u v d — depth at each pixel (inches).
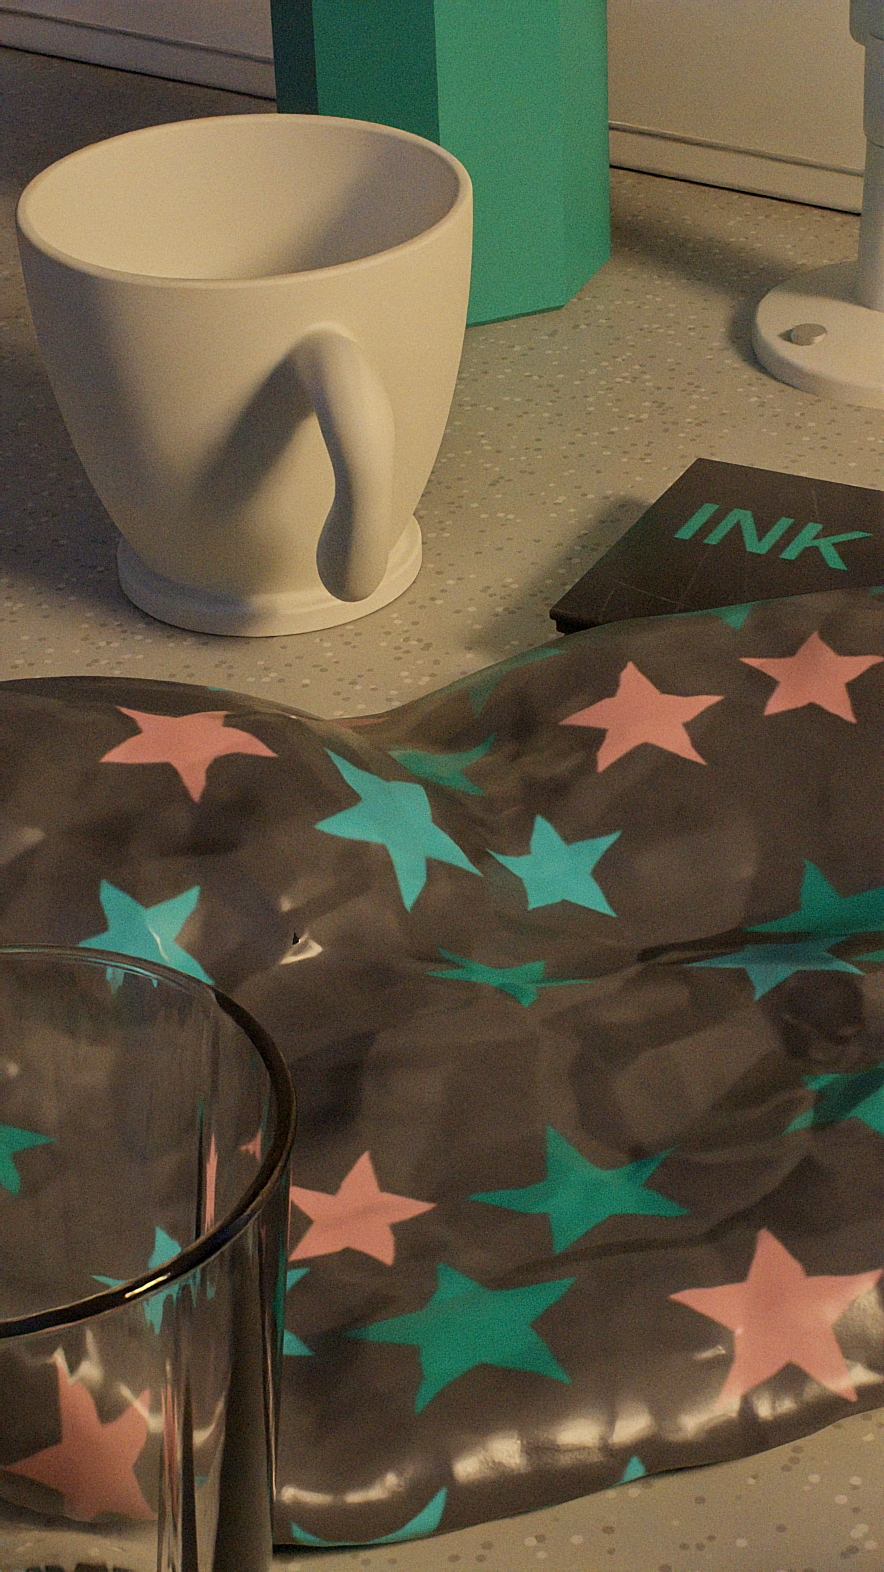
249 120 27.95
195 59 37.86
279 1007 21.34
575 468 29.49
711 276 33.01
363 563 25.33
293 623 27.00
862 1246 18.92
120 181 27.74
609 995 21.55
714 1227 19.22
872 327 30.82
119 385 25.73
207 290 25.01
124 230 27.90
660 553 26.70
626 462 29.56
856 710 24.24
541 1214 19.69
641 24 34.52
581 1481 18.16
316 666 26.62
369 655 26.75
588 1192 19.89
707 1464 18.77
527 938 22.62
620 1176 20.04
